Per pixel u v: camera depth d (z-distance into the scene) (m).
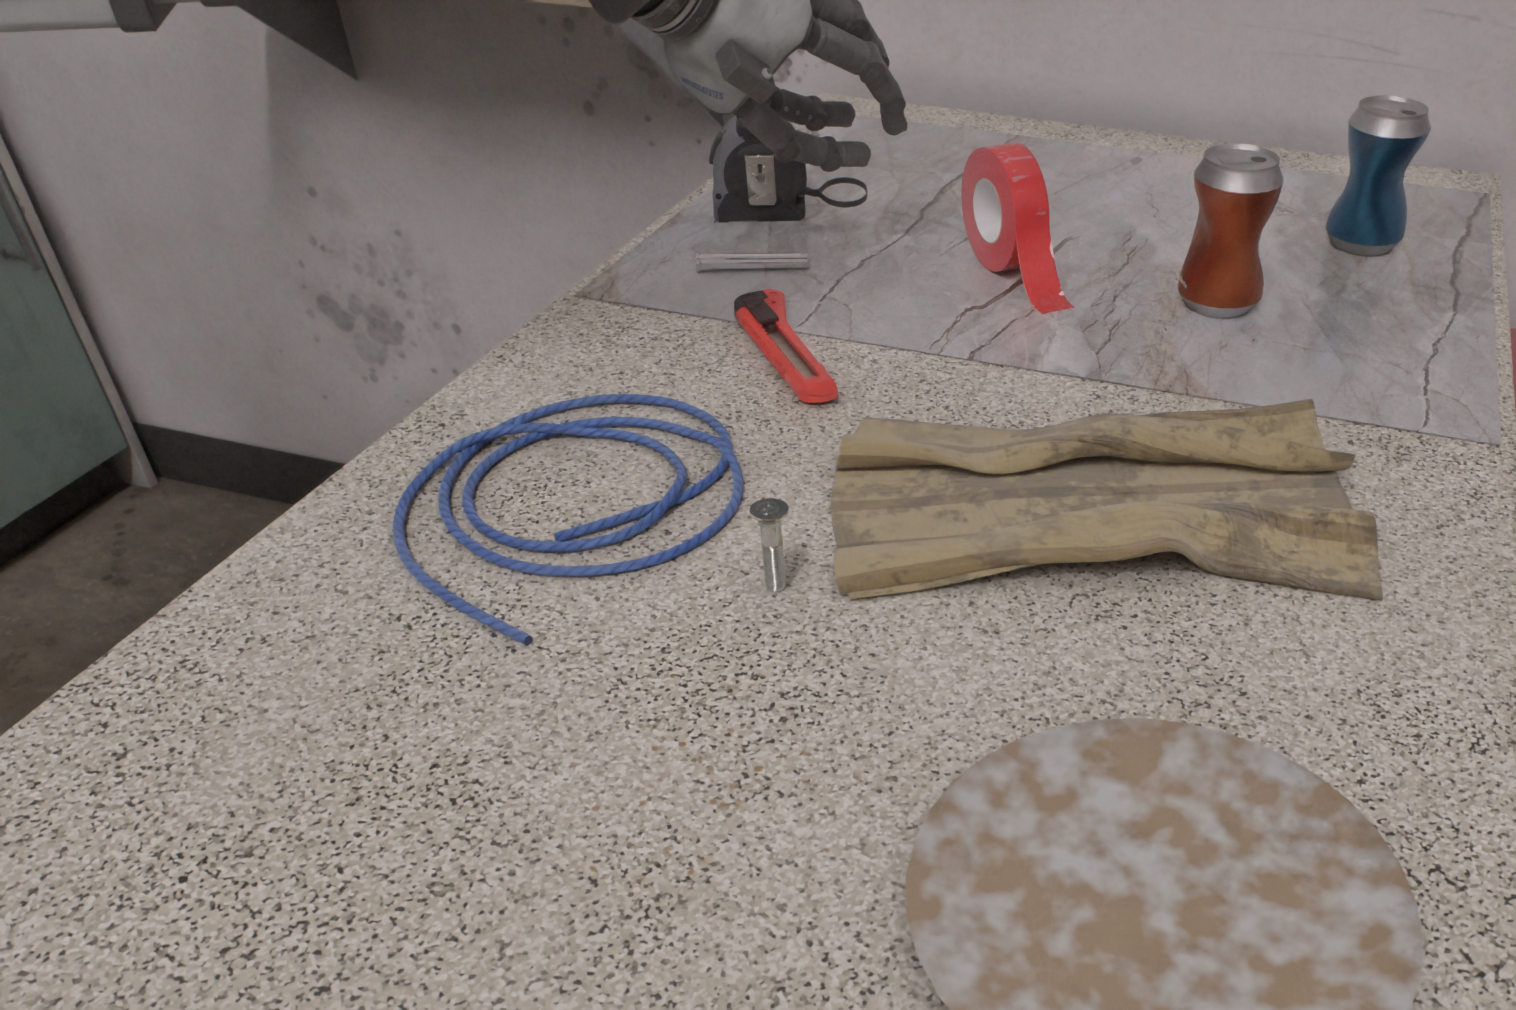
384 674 0.641
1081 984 0.503
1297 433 0.823
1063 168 1.206
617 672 0.647
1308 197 1.164
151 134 1.690
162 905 0.529
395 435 0.815
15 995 0.495
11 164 1.759
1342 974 0.507
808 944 0.522
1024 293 0.995
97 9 0.604
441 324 1.750
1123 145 1.262
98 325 1.941
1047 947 0.516
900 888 0.545
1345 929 0.525
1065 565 0.726
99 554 1.950
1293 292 1.008
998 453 0.794
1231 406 0.870
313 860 0.549
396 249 1.693
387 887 0.539
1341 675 0.659
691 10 0.715
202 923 0.523
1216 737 0.602
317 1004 0.495
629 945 0.519
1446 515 0.774
